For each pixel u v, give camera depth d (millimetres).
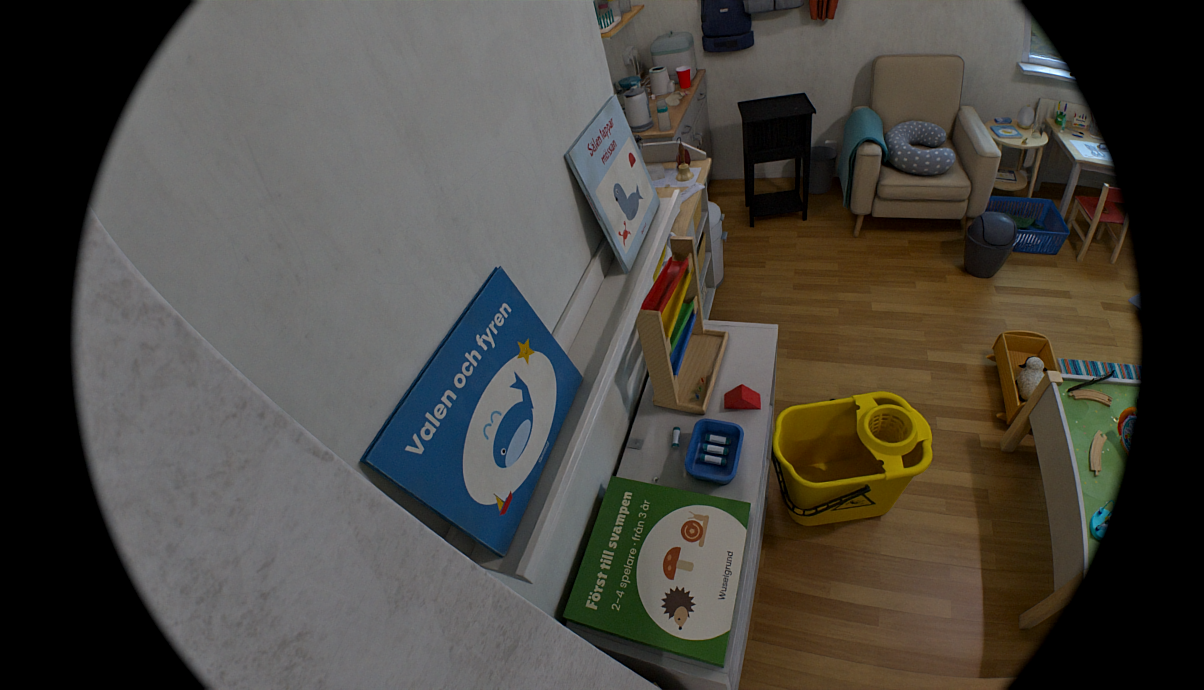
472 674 206
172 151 231
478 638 209
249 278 286
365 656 146
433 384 443
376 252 383
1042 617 1179
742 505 801
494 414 508
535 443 562
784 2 2516
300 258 320
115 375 80
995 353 1979
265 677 111
